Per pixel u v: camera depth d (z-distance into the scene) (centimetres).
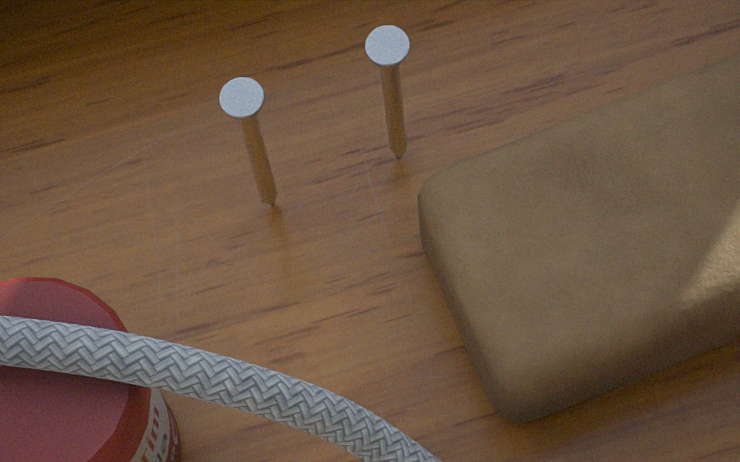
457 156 37.2
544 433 35.2
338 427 31.3
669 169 33.7
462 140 37.3
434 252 34.3
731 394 35.3
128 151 37.6
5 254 37.0
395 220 36.8
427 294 36.3
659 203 33.5
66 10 38.7
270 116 37.7
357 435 31.6
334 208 37.0
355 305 36.3
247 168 37.3
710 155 33.7
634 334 32.8
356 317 36.2
